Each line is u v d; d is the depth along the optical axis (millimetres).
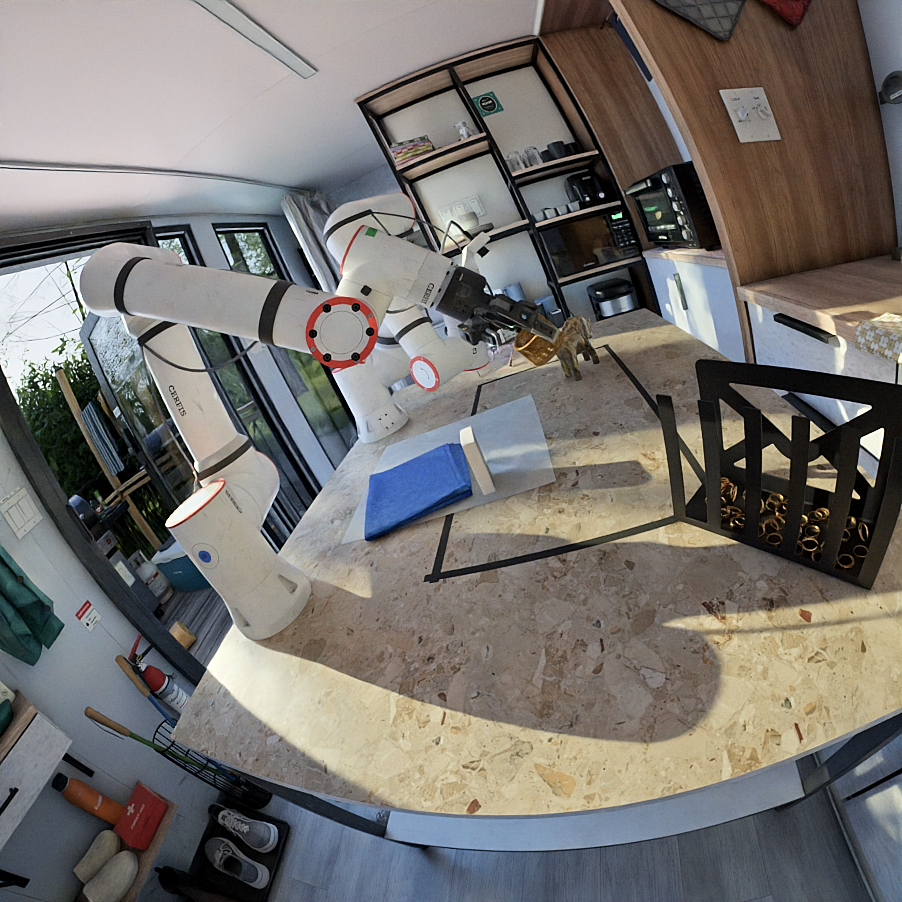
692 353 753
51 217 731
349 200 2754
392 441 1022
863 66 243
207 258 1720
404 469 801
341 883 610
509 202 1743
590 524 470
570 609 375
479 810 222
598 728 251
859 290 351
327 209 2276
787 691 185
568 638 345
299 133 1397
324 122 1398
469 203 1759
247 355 1959
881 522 170
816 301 386
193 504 488
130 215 1158
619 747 228
